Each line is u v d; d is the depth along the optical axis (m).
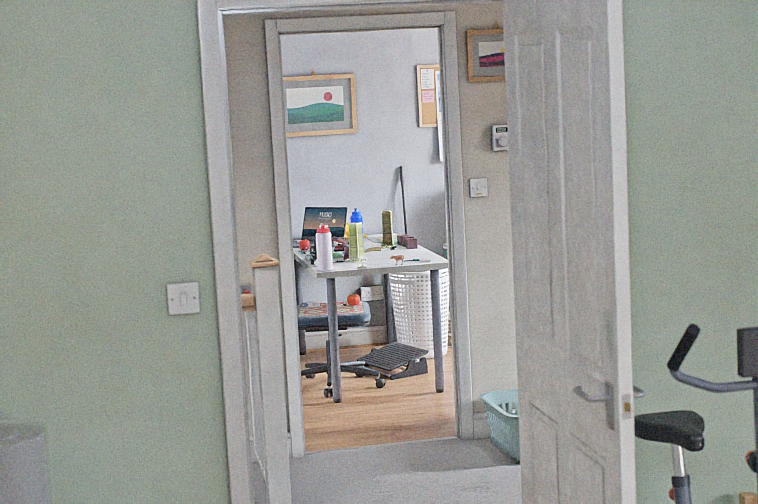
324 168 8.923
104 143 3.778
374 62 8.902
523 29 3.765
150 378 3.882
